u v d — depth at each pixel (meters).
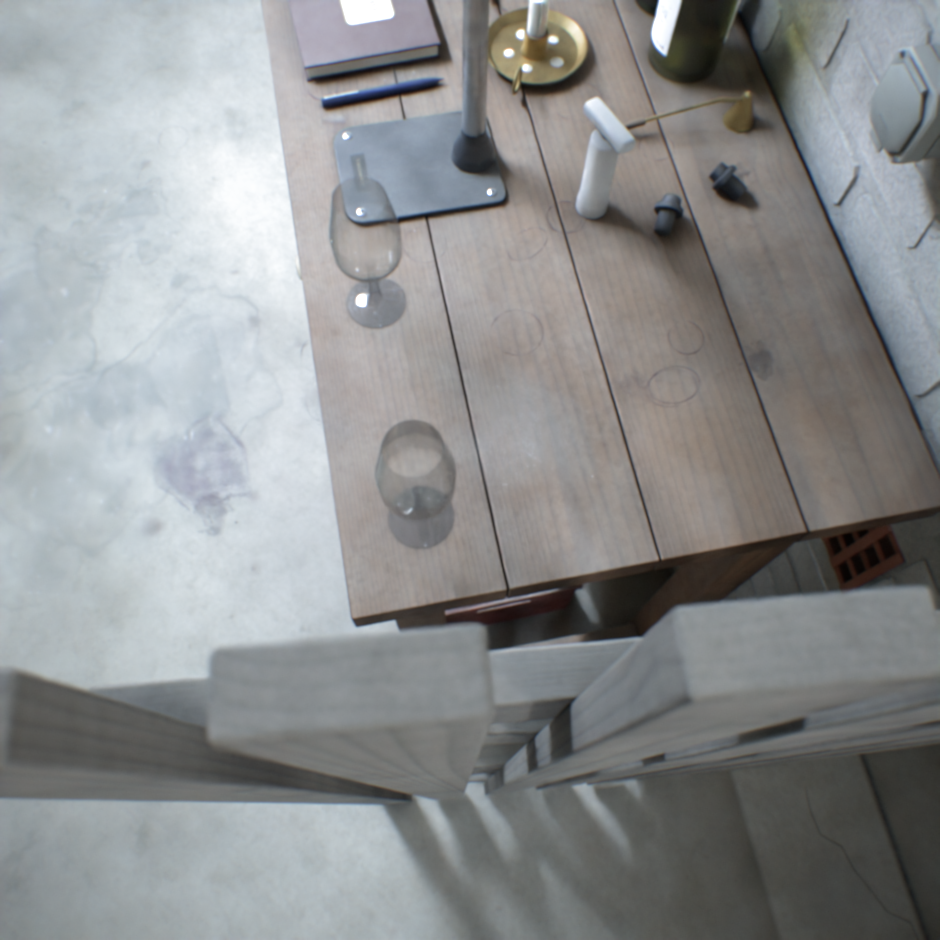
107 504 1.699
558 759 0.373
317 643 0.163
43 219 1.963
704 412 0.787
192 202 1.986
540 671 0.322
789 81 0.917
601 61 0.953
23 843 1.462
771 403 0.791
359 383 0.795
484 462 0.766
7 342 1.838
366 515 0.746
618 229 0.865
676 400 0.791
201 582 1.640
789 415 0.786
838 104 0.838
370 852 1.461
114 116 2.083
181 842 1.465
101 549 1.663
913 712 0.260
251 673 0.160
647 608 1.374
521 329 0.819
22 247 1.933
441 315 0.825
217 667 0.161
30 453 1.740
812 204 0.879
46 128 2.067
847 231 0.860
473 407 0.787
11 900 1.429
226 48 2.172
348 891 1.438
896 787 1.508
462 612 1.426
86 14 2.214
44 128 2.067
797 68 0.897
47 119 2.078
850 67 0.809
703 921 1.425
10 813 1.480
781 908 1.434
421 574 0.726
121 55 2.160
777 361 0.808
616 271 0.846
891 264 0.799
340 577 1.646
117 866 1.450
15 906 1.425
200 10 2.223
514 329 0.819
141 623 1.608
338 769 0.266
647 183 0.888
